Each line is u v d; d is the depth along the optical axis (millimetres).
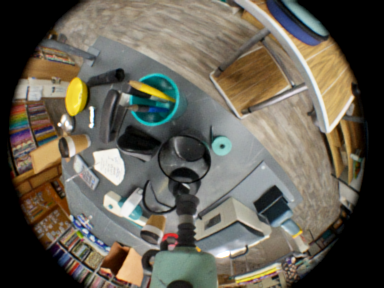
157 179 287
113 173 292
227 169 253
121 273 291
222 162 250
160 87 191
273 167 235
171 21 845
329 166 961
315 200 1151
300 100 879
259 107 721
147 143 225
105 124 208
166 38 926
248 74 818
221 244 191
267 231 206
